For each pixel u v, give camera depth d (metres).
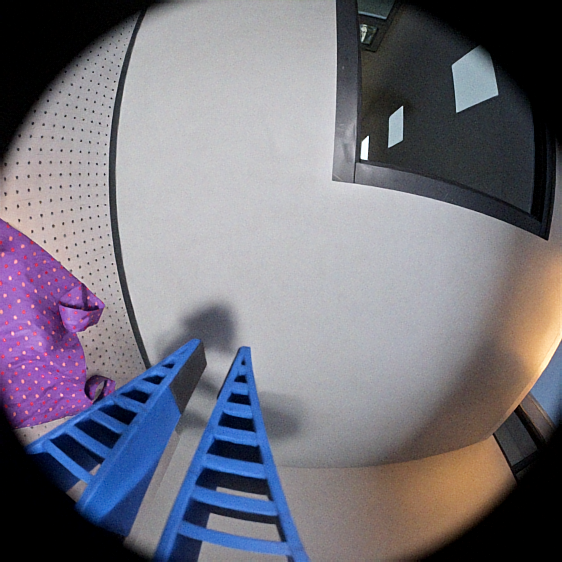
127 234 0.473
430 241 0.420
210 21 0.243
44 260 0.231
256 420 0.053
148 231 0.466
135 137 0.374
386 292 0.477
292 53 0.288
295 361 0.576
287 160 0.388
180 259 0.488
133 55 0.270
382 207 0.406
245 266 0.481
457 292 0.458
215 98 0.340
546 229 0.353
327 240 0.444
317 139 0.366
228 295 0.514
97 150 0.307
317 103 0.335
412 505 0.590
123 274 0.520
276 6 0.224
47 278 0.242
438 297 0.469
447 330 0.503
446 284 0.454
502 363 0.544
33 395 0.177
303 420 0.689
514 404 0.663
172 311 0.549
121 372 0.462
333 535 0.520
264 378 0.613
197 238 0.465
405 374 0.573
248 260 0.476
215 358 0.600
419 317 0.495
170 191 0.426
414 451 0.798
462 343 0.517
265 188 0.413
